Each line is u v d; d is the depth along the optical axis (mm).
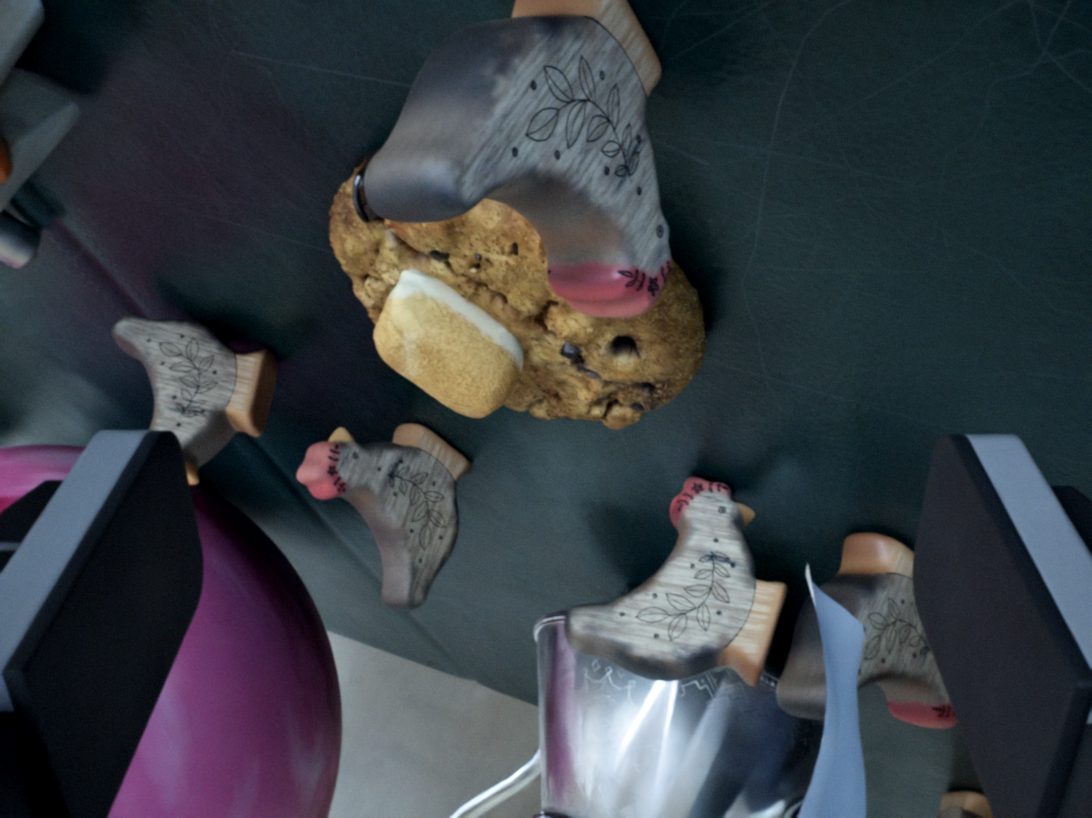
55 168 367
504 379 288
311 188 313
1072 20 176
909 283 245
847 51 199
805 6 195
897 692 355
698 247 265
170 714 487
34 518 110
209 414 407
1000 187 211
